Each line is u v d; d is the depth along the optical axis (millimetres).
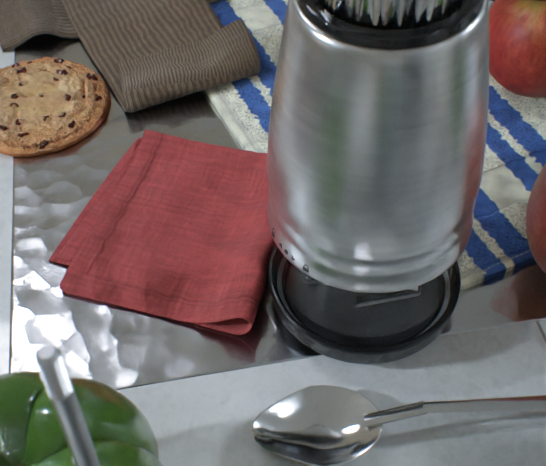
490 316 436
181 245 466
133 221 478
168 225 475
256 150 513
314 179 334
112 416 304
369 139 312
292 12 311
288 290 440
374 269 358
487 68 323
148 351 428
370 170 321
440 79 300
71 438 229
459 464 385
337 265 361
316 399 401
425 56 293
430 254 359
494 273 448
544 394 407
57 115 529
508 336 428
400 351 404
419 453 389
